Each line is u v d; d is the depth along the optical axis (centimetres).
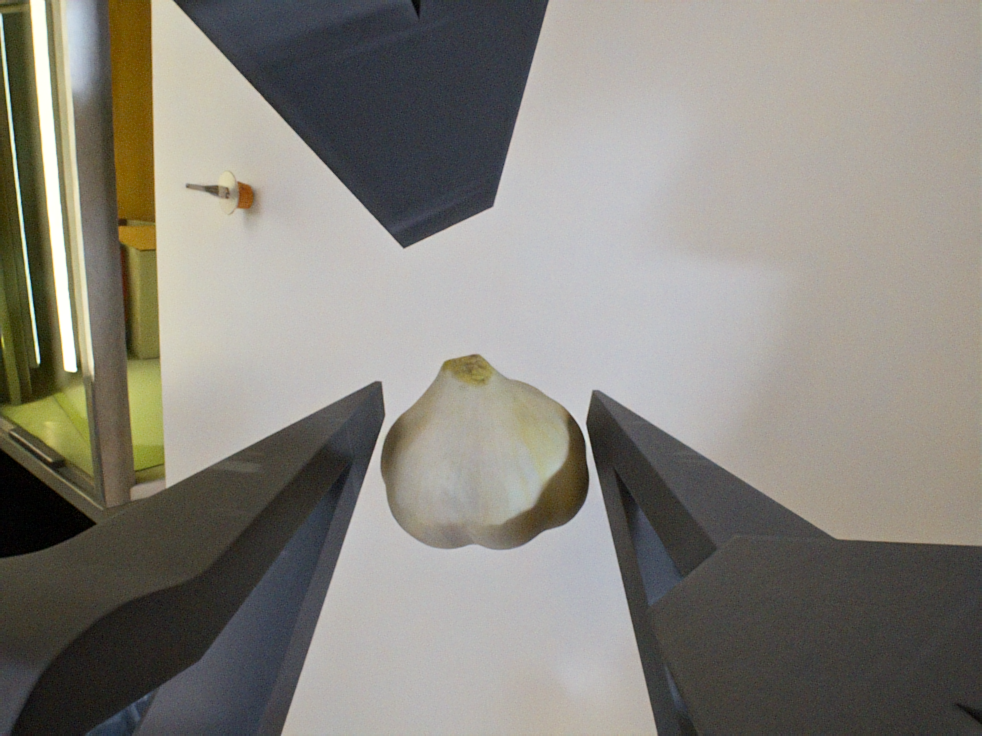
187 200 43.0
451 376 8.9
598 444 9.4
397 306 27.3
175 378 51.4
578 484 8.3
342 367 31.5
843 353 14.7
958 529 13.6
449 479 7.8
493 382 8.7
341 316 30.8
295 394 35.8
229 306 40.7
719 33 15.5
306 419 7.8
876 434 14.5
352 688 37.2
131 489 65.2
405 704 32.8
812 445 15.6
